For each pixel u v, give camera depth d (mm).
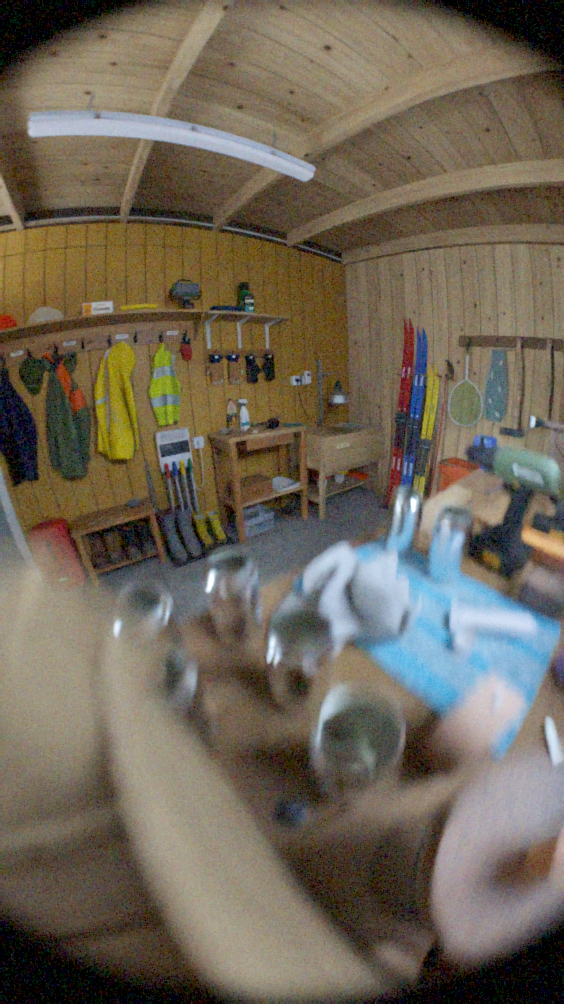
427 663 283
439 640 313
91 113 266
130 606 281
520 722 179
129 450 1741
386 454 2876
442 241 1575
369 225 1710
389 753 158
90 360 1544
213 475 2384
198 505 2378
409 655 299
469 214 1176
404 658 296
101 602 1557
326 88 411
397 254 1991
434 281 1837
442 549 400
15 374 1254
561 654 237
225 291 1930
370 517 2566
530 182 546
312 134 704
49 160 519
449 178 842
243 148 604
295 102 505
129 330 1618
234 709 253
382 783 167
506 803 54
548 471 319
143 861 90
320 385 2749
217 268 1823
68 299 1301
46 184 685
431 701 235
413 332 2187
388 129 610
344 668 299
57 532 1520
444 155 691
